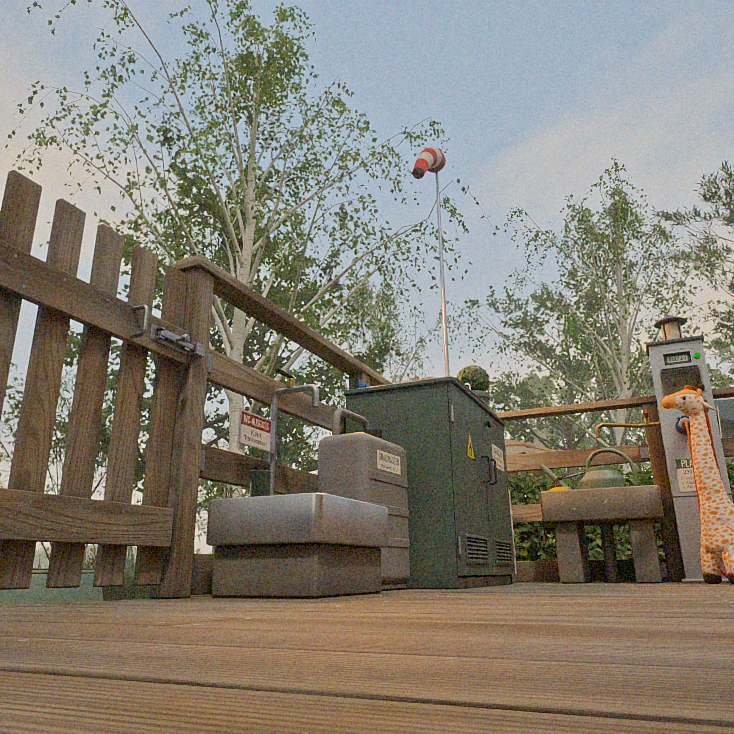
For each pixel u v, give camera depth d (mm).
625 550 4491
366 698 291
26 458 1215
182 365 1676
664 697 274
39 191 1331
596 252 16902
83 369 1370
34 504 1192
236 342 10095
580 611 863
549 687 300
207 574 1642
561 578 2850
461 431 2357
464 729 225
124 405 1462
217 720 243
